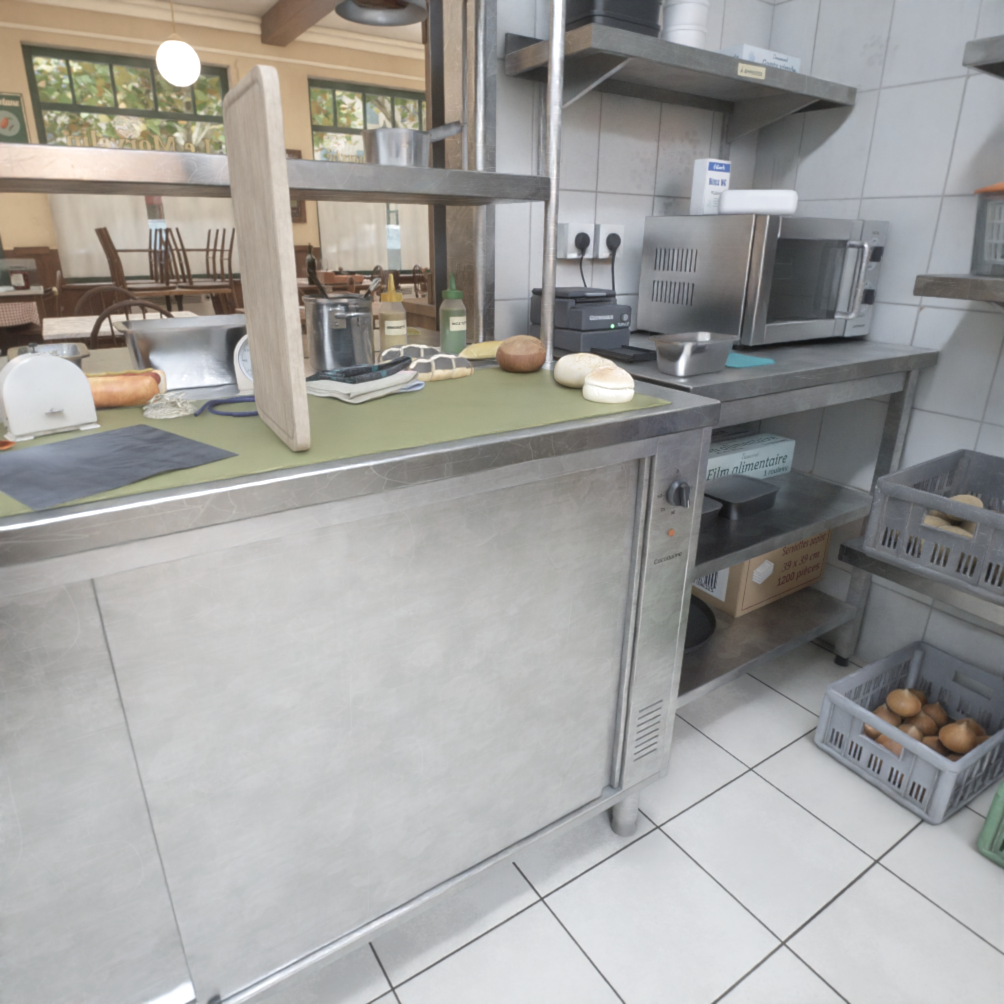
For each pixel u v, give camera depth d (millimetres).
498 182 1152
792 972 1095
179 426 851
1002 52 1116
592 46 1192
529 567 943
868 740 1465
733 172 1885
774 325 1492
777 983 1078
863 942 1142
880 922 1177
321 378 1076
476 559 885
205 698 733
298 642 776
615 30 1207
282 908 885
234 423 867
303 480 700
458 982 1078
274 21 5590
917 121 1552
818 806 1427
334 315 1180
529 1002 1050
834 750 1554
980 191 1234
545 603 983
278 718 792
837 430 1871
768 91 1636
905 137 1581
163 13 5486
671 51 1288
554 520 942
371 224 6992
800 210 1837
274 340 737
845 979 1083
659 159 1727
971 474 1539
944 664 1676
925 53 1509
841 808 1422
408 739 916
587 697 1107
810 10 1705
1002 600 1189
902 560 1326
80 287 5769
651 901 1218
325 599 778
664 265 1630
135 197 5742
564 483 931
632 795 1315
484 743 1003
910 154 1579
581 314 1395
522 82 1456
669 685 1217
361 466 733
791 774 1515
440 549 848
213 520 660
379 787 914
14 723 651
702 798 1448
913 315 1645
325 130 6626
